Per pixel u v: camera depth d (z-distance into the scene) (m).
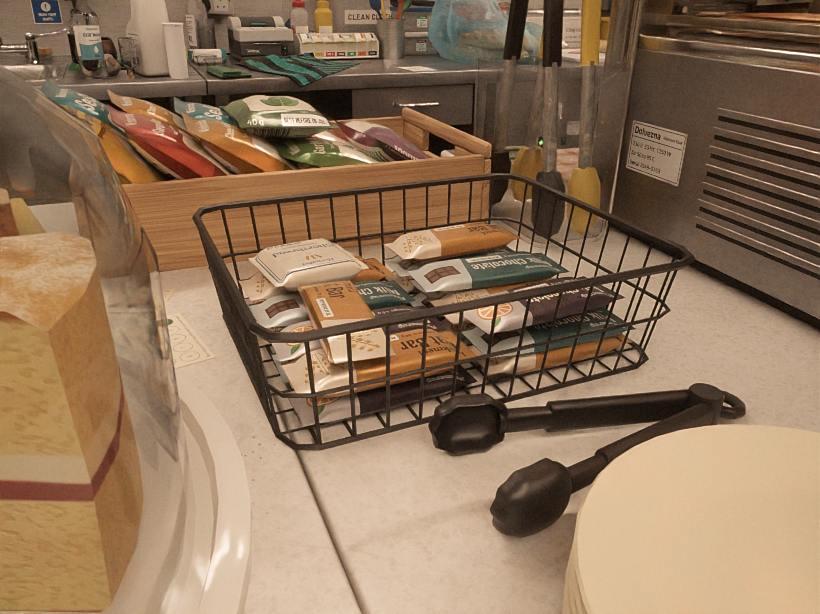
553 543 0.329
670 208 0.643
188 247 0.623
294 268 0.494
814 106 0.494
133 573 0.181
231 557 0.179
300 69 1.914
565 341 0.456
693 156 0.607
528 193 0.819
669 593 0.246
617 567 0.250
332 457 0.386
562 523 0.341
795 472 0.305
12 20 2.211
